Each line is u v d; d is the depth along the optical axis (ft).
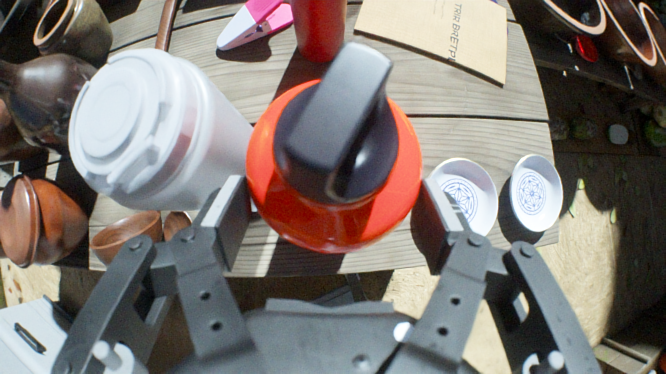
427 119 1.018
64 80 0.662
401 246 0.998
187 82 0.319
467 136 1.012
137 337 0.214
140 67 0.268
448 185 0.987
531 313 0.198
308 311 0.212
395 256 0.997
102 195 1.029
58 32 0.695
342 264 0.999
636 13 1.374
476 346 2.862
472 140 1.011
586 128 2.627
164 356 2.921
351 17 1.046
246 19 0.945
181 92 0.291
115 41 1.069
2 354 1.467
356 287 2.079
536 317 0.190
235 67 1.043
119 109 0.256
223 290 0.199
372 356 0.174
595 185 2.917
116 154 0.261
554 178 0.947
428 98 1.023
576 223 2.901
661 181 2.868
